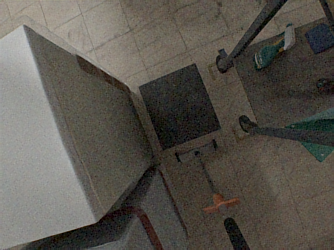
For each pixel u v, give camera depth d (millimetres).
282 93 759
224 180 1095
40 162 302
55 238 477
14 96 304
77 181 294
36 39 321
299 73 746
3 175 314
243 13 1047
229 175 1091
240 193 1086
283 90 758
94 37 1169
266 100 768
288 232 1056
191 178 1120
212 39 1076
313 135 446
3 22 1259
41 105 298
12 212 314
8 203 315
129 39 1139
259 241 1080
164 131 1126
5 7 1254
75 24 1183
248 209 1087
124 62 1148
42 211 305
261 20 475
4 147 311
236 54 730
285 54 751
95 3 1161
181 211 1017
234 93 1072
